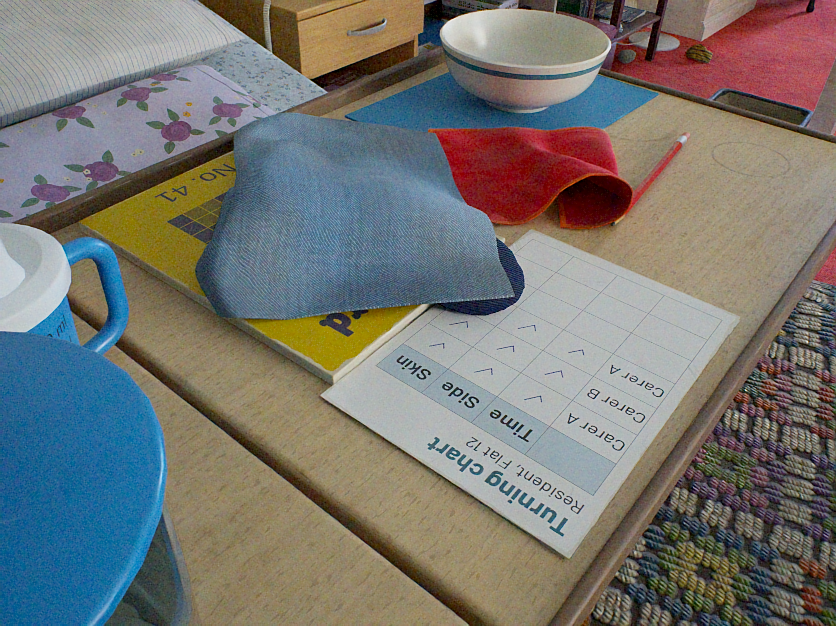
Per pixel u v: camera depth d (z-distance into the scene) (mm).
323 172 473
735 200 541
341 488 330
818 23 3914
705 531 546
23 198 952
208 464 338
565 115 646
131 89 1144
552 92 599
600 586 294
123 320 373
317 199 437
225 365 390
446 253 453
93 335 406
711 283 459
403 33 1887
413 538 311
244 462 340
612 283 453
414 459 344
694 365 396
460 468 338
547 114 647
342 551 305
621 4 2889
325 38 1680
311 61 1676
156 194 511
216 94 1182
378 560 302
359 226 439
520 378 385
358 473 337
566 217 513
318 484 332
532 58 699
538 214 501
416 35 1959
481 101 665
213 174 536
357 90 661
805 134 634
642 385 383
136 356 405
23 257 296
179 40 1286
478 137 604
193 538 308
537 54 699
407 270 441
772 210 531
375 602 288
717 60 3435
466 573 298
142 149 1092
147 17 1274
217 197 510
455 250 454
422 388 377
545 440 352
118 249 464
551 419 363
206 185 523
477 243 460
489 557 304
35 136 1032
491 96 611
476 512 322
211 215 492
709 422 363
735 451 608
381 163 517
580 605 285
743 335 421
